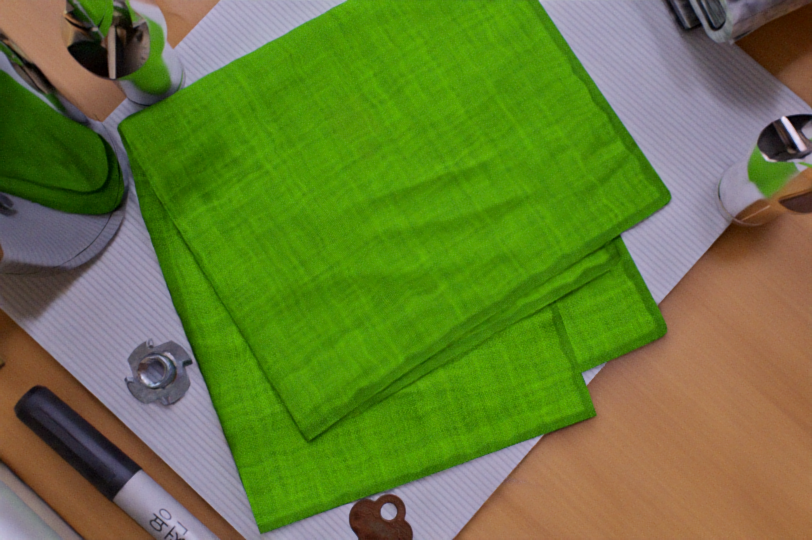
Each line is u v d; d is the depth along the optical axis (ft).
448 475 1.419
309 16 1.495
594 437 1.438
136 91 1.388
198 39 1.491
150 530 1.383
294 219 1.446
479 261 1.439
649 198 1.459
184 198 1.435
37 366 1.449
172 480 1.431
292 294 1.433
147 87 1.380
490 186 1.451
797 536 1.423
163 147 1.416
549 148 1.461
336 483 1.410
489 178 1.453
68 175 1.185
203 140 1.438
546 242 1.442
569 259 1.440
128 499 1.379
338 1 1.498
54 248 1.289
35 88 1.071
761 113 1.479
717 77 1.485
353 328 1.428
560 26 1.494
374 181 1.452
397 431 1.418
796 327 1.456
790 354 1.452
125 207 1.429
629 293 1.444
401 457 1.414
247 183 1.451
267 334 1.422
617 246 1.452
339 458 1.414
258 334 1.422
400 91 1.467
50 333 1.442
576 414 1.425
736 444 1.437
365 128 1.461
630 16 1.495
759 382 1.447
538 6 1.491
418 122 1.462
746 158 1.349
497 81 1.470
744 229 1.472
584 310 1.442
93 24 1.175
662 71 1.486
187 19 1.507
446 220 1.446
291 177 1.453
